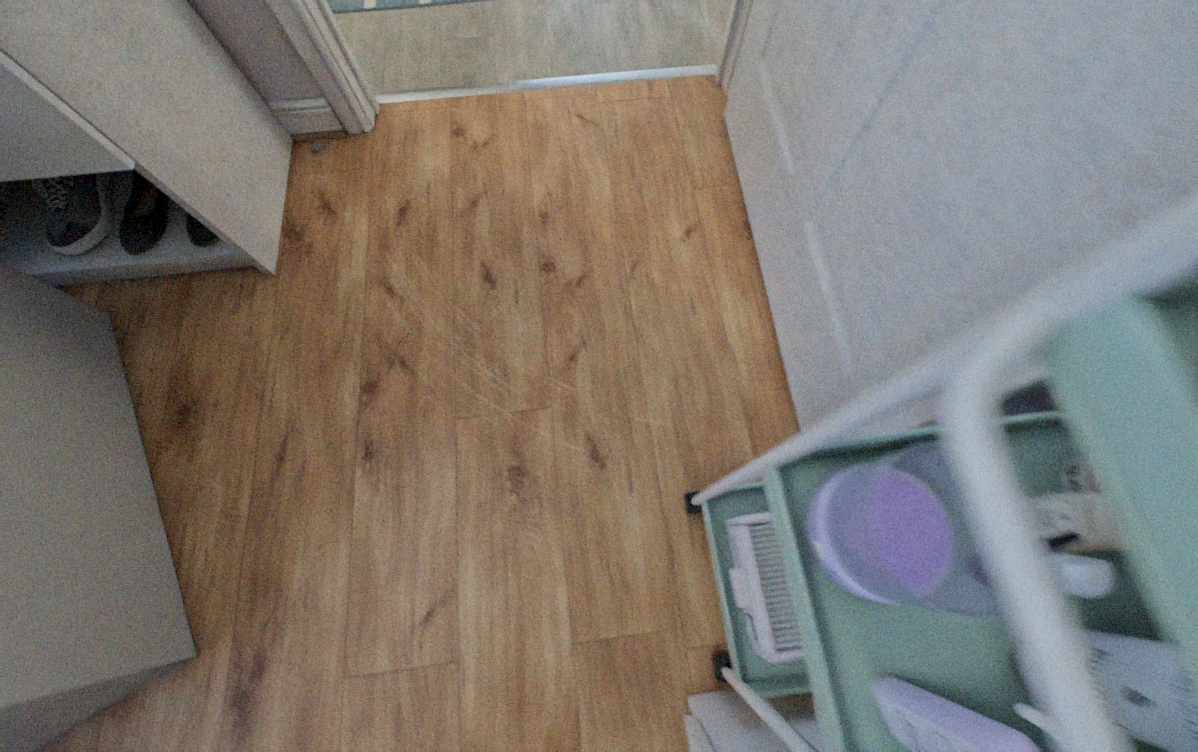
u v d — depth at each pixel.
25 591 0.622
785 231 0.924
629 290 1.055
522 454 0.929
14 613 0.599
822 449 0.431
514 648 0.815
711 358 1.001
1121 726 0.331
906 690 0.373
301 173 1.161
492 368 0.990
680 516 0.891
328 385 0.975
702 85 1.270
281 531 0.878
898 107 0.583
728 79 1.219
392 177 1.159
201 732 0.771
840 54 0.697
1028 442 0.484
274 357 0.996
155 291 1.047
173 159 0.820
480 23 1.347
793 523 0.456
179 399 0.963
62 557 0.686
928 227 0.550
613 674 0.802
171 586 0.827
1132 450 0.147
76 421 0.818
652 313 1.036
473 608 0.836
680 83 1.272
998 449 0.145
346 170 1.165
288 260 1.077
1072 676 0.125
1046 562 0.135
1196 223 0.122
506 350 1.004
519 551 0.868
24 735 0.670
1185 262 0.128
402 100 1.244
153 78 0.798
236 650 0.811
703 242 1.100
